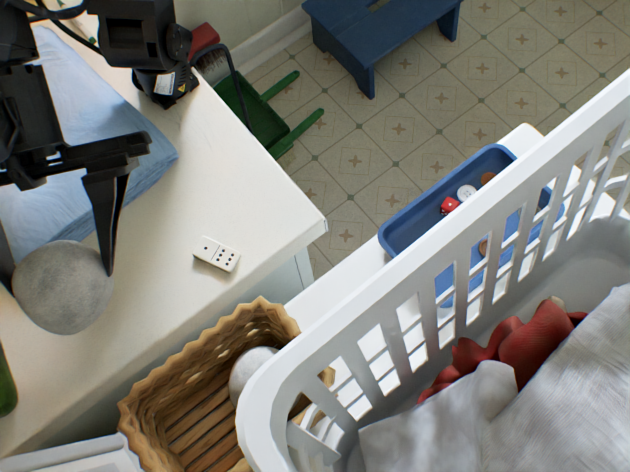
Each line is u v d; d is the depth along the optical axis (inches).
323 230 30.17
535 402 17.51
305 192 70.76
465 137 72.23
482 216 17.77
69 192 28.88
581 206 23.54
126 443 25.97
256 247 28.94
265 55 77.56
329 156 72.32
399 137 72.73
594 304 26.87
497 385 18.52
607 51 75.54
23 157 18.70
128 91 32.67
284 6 74.89
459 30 77.98
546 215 21.51
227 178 30.39
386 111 74.16
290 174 71.73
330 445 25.48
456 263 18.89
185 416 26.06
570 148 18.69
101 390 27.40
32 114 18.13
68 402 26.75
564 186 20.63
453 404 20.00
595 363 18.62
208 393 26.32
